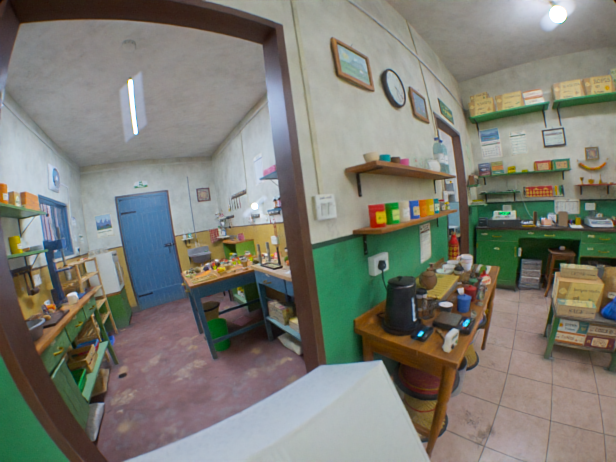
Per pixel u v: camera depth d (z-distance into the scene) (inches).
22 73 24.39
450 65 82.50
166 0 15.34
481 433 30.92
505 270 89.08
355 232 35.97
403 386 35.98
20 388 9.12
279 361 72.29
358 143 37.30
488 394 40.05
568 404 25.97
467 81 93.83
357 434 17.38
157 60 47.13
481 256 98.60
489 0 37.99
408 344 30.08
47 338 27.88
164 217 139.46
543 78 61.96
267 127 87.12
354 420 18.06
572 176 65.01
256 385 60.56
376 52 42.01
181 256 147.75
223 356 77.13
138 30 33.63
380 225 34.39
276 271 68.61
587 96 44.18
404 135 48.70
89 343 59.77
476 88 91.42
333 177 33.57
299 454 14.39
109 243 115.66
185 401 52.83
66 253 72.85
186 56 49.81
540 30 42.02
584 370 31.01
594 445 14.44
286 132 28.11
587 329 33.65
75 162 91.23
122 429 38.57
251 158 103.56
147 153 118.26
